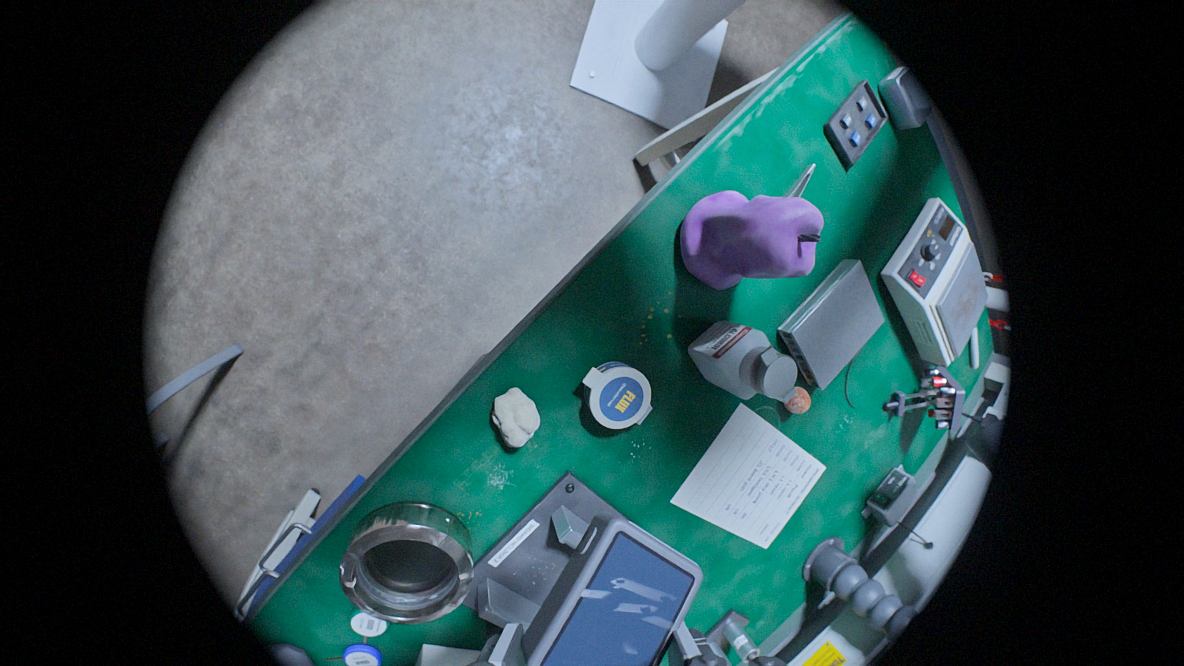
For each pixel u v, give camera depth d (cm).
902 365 51.4
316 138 87.2
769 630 58.4
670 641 14.3
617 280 37.0
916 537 53.1
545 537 40.7
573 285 35.9
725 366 34.2
